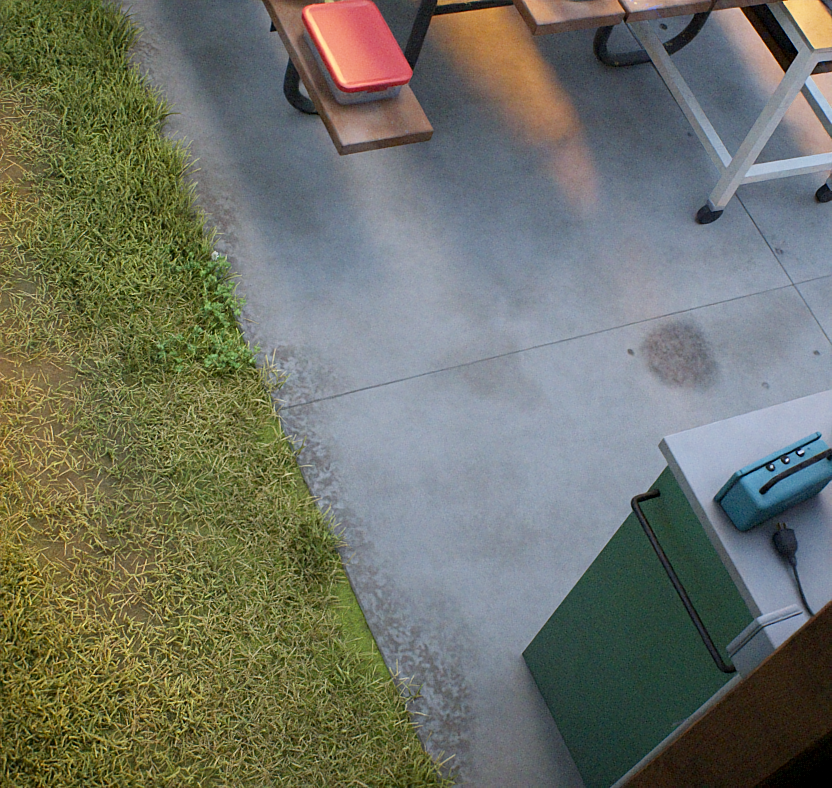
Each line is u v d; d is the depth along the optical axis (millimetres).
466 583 3373
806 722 2031
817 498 2606
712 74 4505
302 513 3333
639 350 3856
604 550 2874
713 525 2524
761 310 4032
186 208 3746
